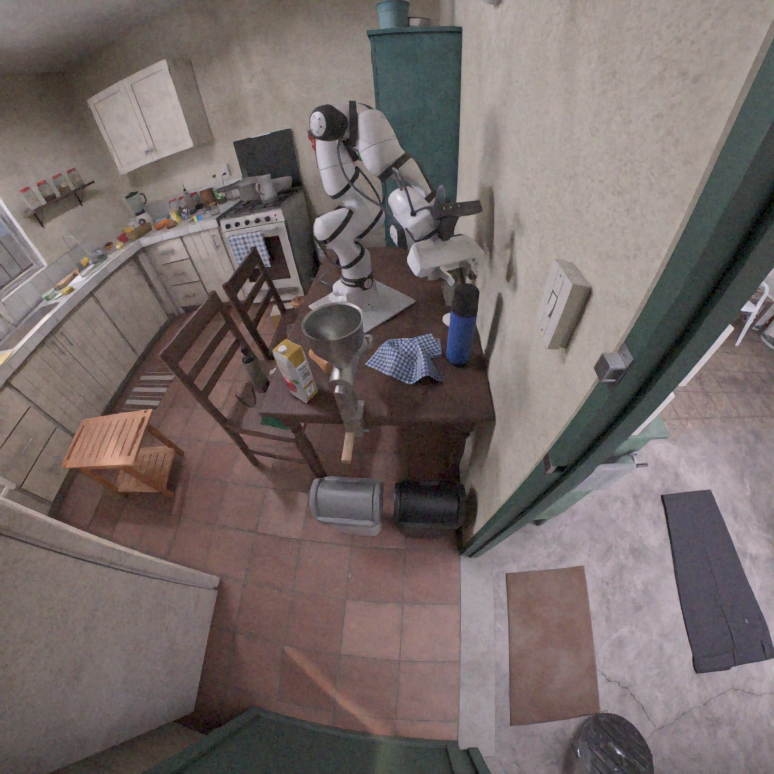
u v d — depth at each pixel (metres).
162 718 0.611
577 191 0.320
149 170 1.958
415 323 1.078
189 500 1.445
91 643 0.481
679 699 0.638
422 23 0.898
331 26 1.233
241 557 1.253
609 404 0.310
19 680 0.291
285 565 1.232
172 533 1.319
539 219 0.459
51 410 1.353
